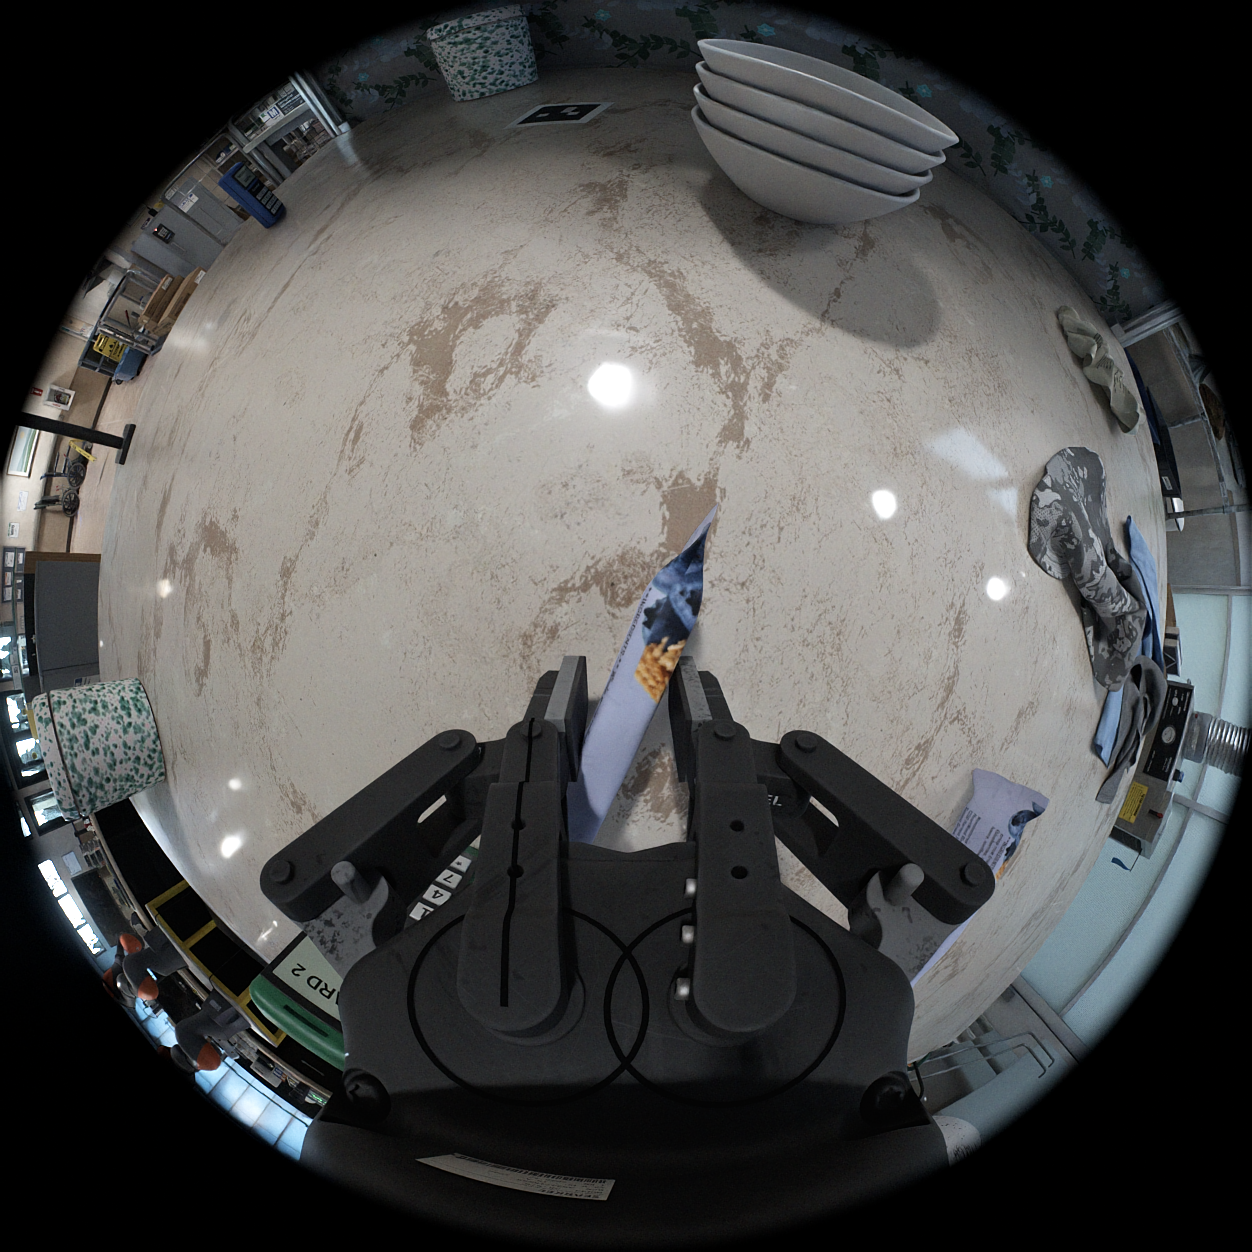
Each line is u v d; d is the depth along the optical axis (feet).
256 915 0.592
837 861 0.199
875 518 0.488
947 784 0.503
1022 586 0.479
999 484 0.472
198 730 0.555
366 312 0.492
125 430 0.495
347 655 0.523
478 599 0.511
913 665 0.496
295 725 0.535
